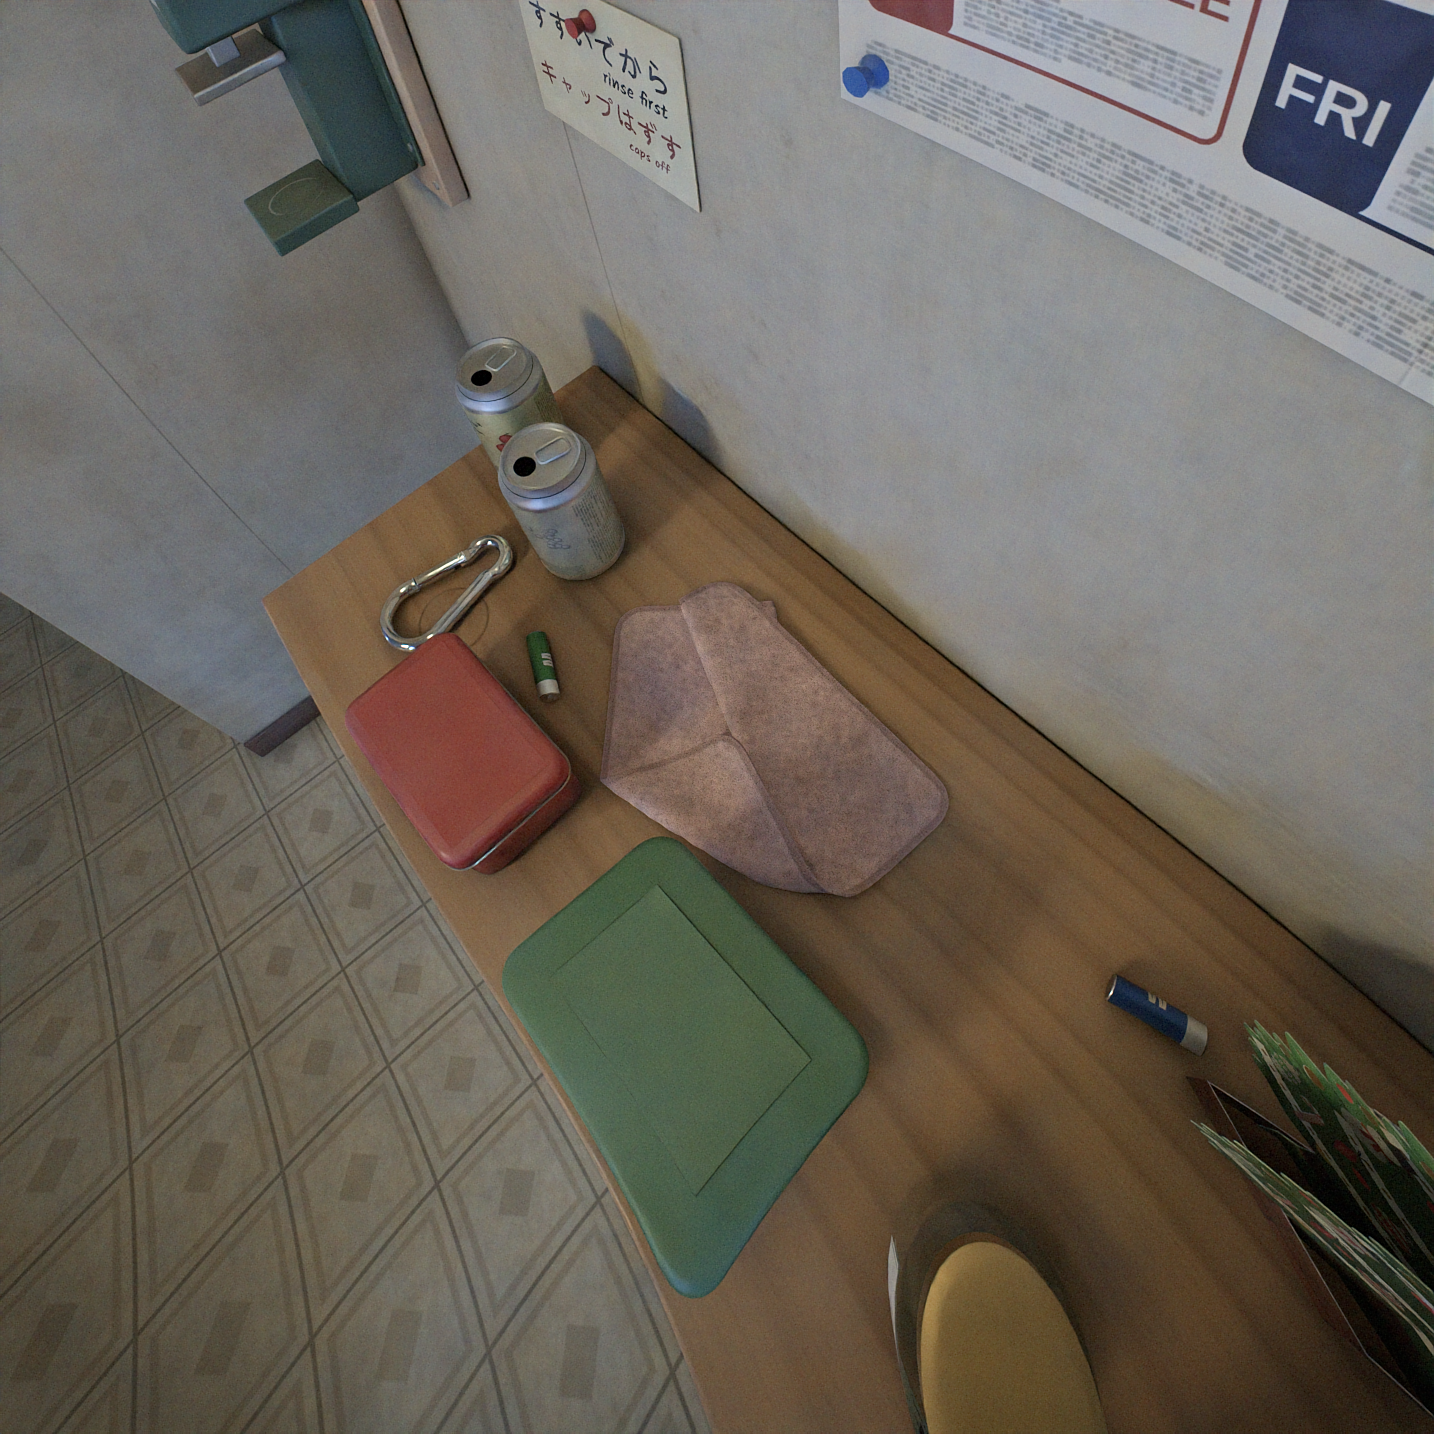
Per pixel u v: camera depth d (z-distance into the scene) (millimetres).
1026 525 387
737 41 349
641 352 659
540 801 452
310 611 614
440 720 482
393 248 1065
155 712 1386
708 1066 325
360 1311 846
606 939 368
